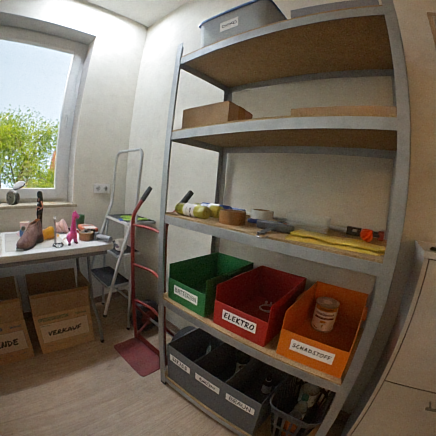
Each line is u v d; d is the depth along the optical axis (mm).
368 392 687
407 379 530
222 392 863
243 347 766
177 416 914
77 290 1273
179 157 1544
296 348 660
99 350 1308
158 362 1307
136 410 906
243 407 793
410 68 654
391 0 366
